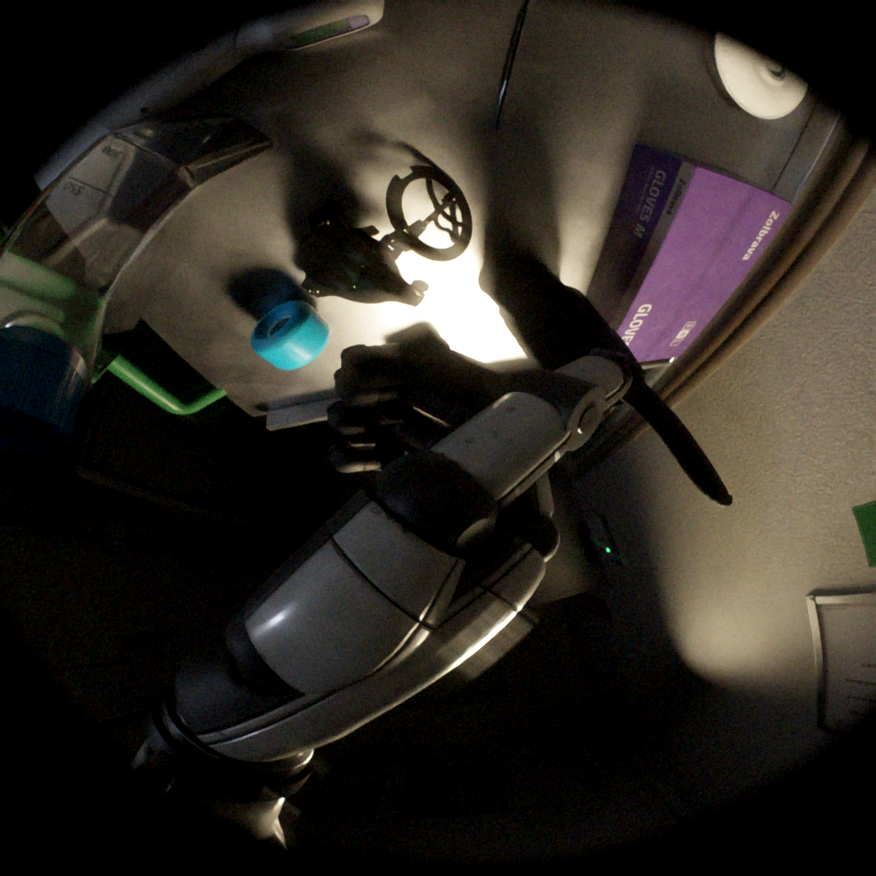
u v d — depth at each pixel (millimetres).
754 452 358
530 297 203
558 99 98
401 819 443
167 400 244
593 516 995
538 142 130
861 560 172
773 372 300
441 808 539
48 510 447
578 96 95
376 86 79
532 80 85
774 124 77
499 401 86
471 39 55
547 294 200
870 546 144
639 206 164
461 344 328
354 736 1096
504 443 73
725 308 345
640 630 740
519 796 594
